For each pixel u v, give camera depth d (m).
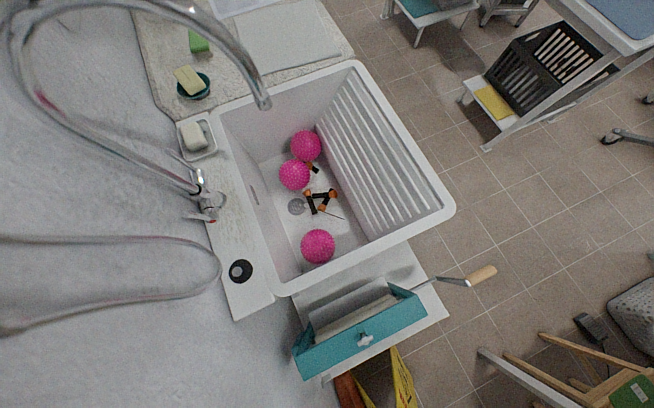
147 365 0.239
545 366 1.158
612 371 1.149
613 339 1.193
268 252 0.469
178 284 0.336
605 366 1.156
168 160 0.466
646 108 1.641
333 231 0.792
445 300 1.258
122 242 0.234
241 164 0.585
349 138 0.682
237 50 0.216
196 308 0.351
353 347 0.493
